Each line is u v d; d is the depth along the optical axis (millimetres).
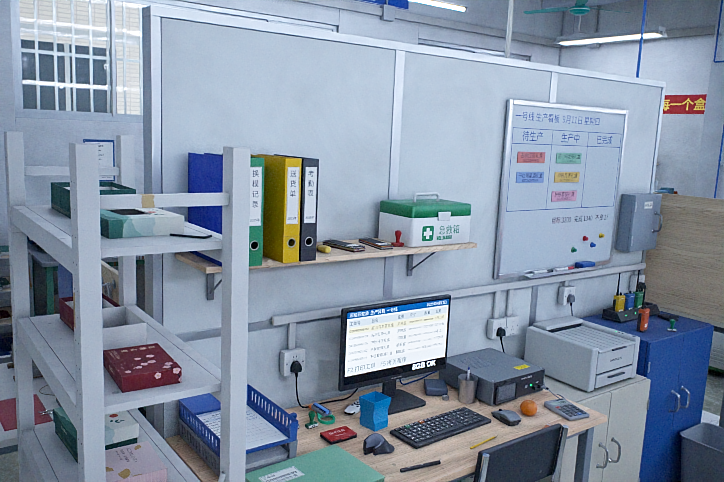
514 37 7613
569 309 3366
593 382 2810
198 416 2153
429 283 2752
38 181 4940
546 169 3056
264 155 2140
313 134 2305
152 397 1364
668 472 3351
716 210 3416
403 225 2370
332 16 6200
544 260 3155
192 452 2051
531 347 3037
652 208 3514
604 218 3391
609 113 3273
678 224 3584
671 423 3285
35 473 1750
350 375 2346
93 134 5116
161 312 2077
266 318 2312
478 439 2226
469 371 2512
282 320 2326
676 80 7025
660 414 3204
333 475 1912
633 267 3617
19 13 4762
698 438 3404
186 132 2035
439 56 2587
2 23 4641
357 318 2323
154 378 1408
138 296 5532
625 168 3458
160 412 2129
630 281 3648
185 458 2012
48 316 1882
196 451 2038
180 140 2028
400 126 2522
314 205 2009
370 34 6485
